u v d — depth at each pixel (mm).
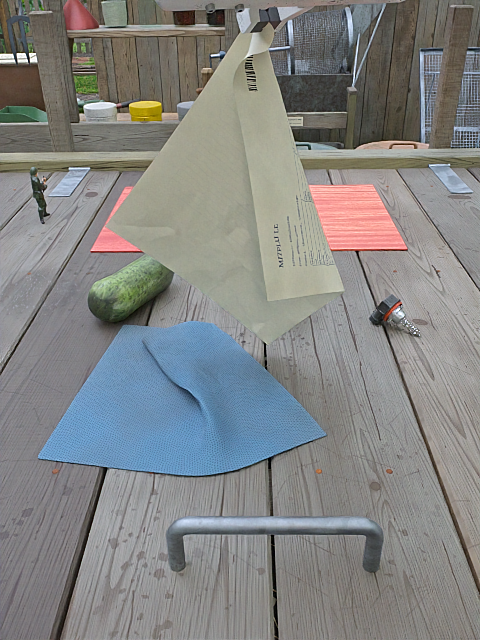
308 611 401
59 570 431
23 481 505
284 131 468
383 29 3881
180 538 412
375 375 626
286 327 633
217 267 613
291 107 3477
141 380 620
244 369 634
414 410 589
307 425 556
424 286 794
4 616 402
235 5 369
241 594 413
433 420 564
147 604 407
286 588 416
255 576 424
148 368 638
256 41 440
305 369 637
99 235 948
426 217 1003
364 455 526
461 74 1200
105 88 4081
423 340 682
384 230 949
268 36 429
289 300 609
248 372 629
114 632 391
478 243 908
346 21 3503
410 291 782
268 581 421
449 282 803
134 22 3880
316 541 449
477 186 1131
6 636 390
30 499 488
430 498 483
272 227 448
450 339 683
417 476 504
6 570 432
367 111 4150
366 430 553
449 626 391
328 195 1092
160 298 775
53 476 510
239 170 543
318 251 489
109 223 591
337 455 526
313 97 3424
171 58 3989
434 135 1266
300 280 466
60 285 809
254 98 449
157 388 608
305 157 1233
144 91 4101
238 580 422
